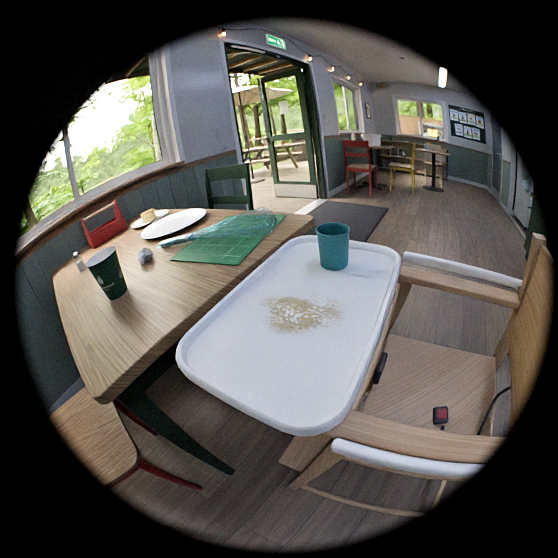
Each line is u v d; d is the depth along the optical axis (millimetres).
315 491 552
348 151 3683
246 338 353
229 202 1471
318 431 222
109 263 438
